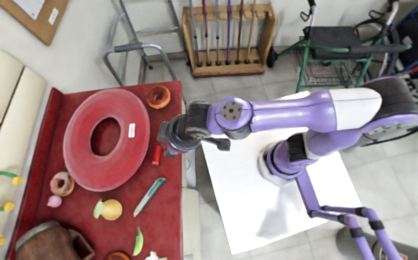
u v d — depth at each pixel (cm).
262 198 59.6
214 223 132.2
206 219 133.6
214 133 25.4
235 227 57.2
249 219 57.7
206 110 25.9
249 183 61.6
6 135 50.9
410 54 103.7
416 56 100.7
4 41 53.3
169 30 151.7
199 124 25.1
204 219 133.7
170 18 140.2
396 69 112.1
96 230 56.4
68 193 59.9
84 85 93.1
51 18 69.0
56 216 58.7
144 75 181.5
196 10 127.0
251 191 60.7
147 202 57.7
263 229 56.3
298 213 56.9
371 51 79.9
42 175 62.8
